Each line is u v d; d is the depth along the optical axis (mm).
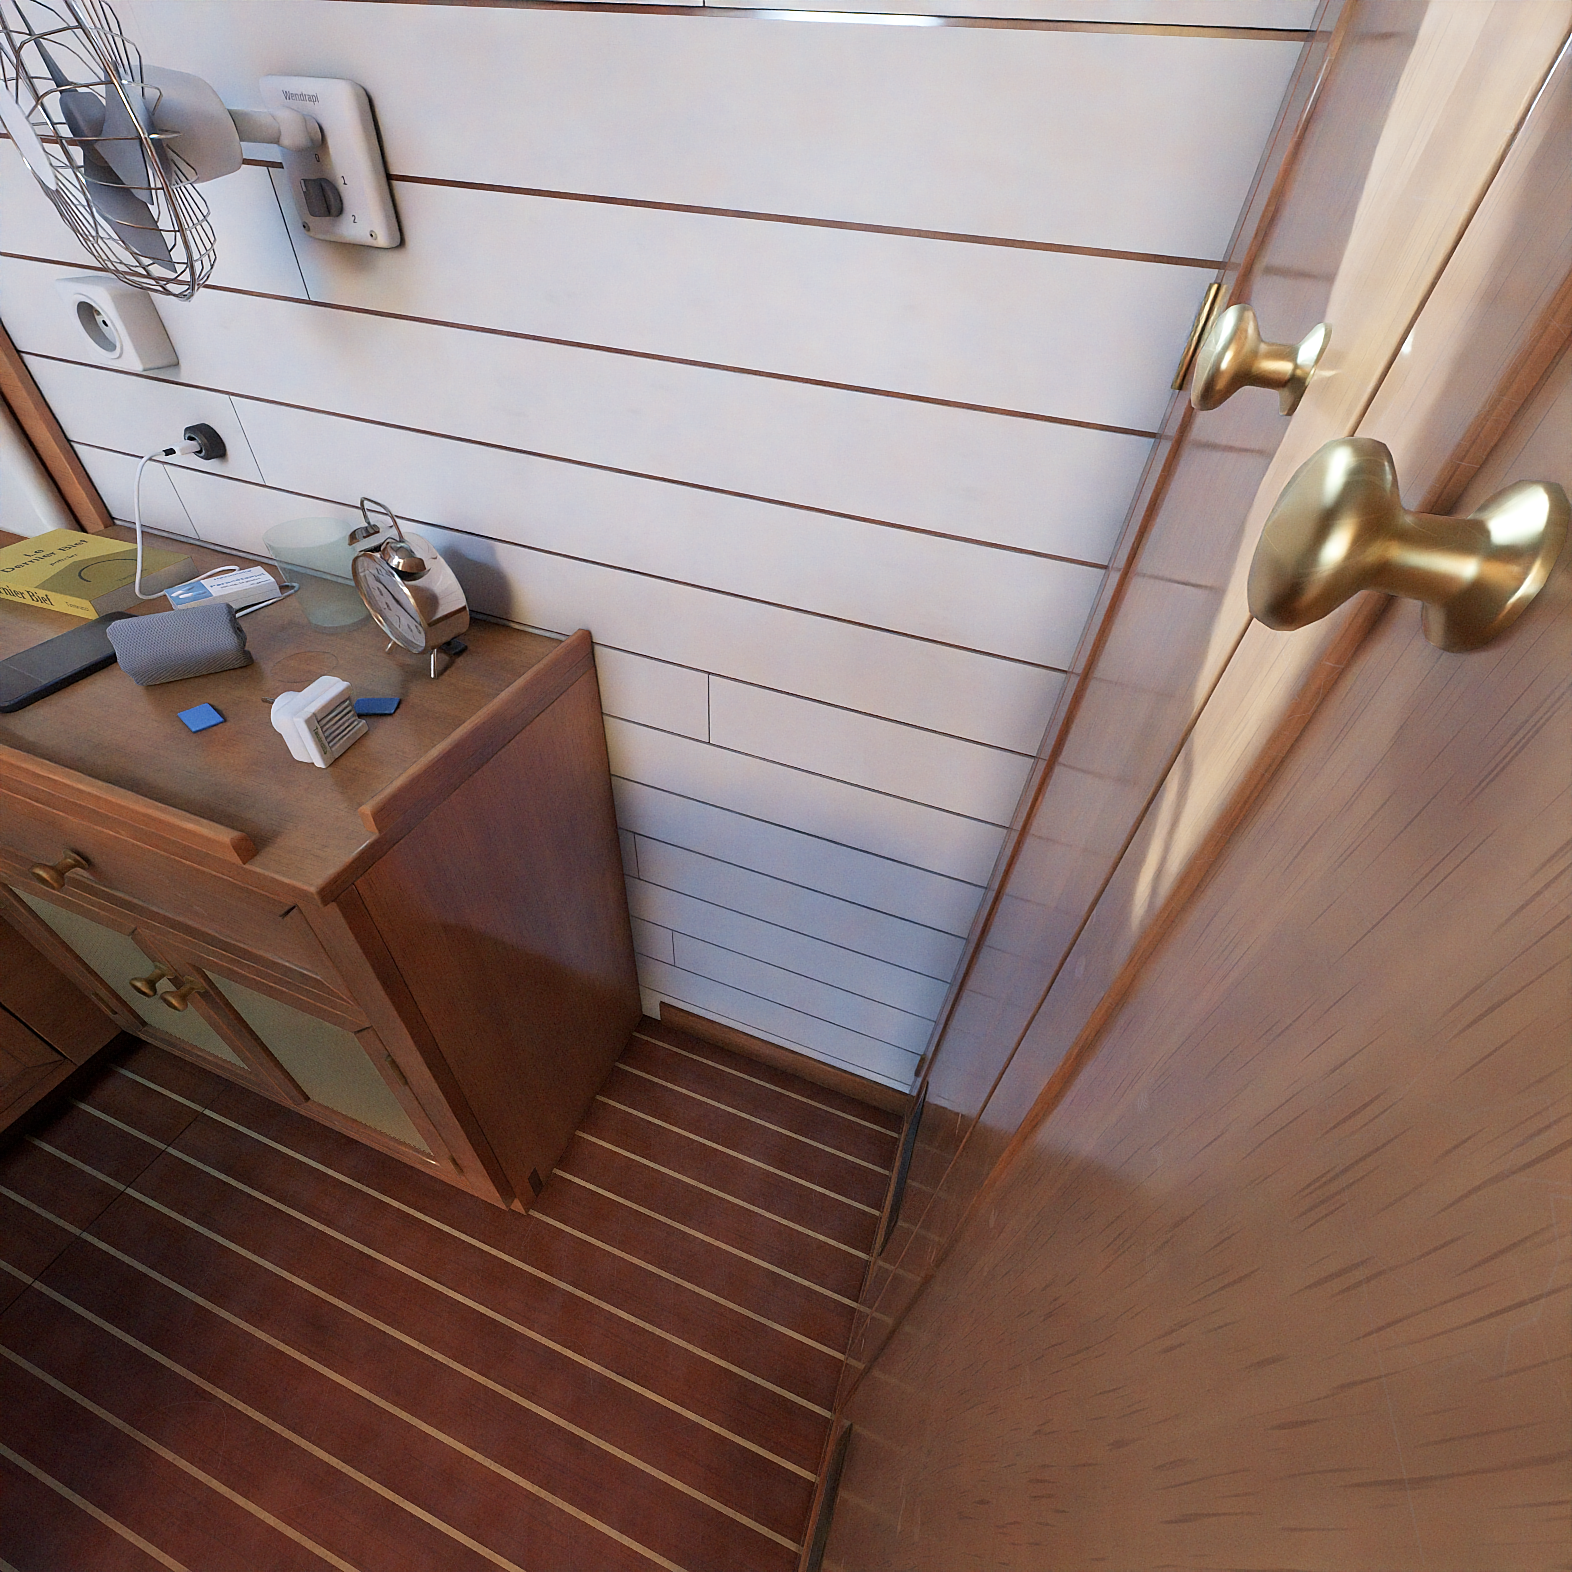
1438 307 131
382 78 478
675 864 903
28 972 908
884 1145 1055
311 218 530
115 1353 826
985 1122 351
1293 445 188
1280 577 102
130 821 511
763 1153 1035
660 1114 1068
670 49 418
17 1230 909
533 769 682
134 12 507
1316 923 120
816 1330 884
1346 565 95
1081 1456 150
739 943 962
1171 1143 151
